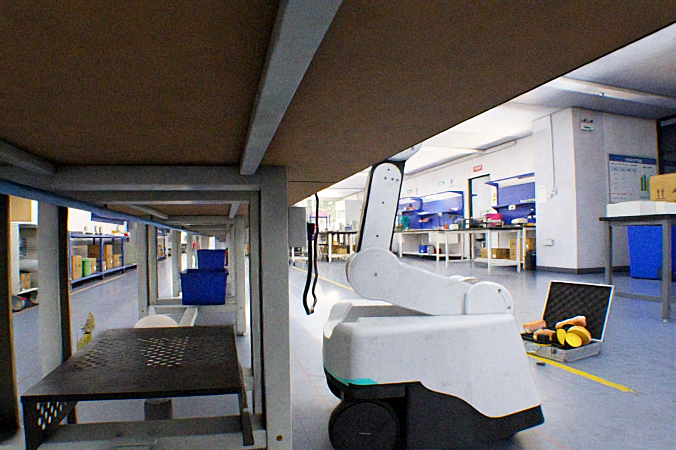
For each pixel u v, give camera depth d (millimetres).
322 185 1217
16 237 3319
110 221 9060
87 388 749
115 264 7413
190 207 1946
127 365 906
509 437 1181
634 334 2350
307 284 957
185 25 283
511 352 1147
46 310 1091
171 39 303
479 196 14034
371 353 1053
